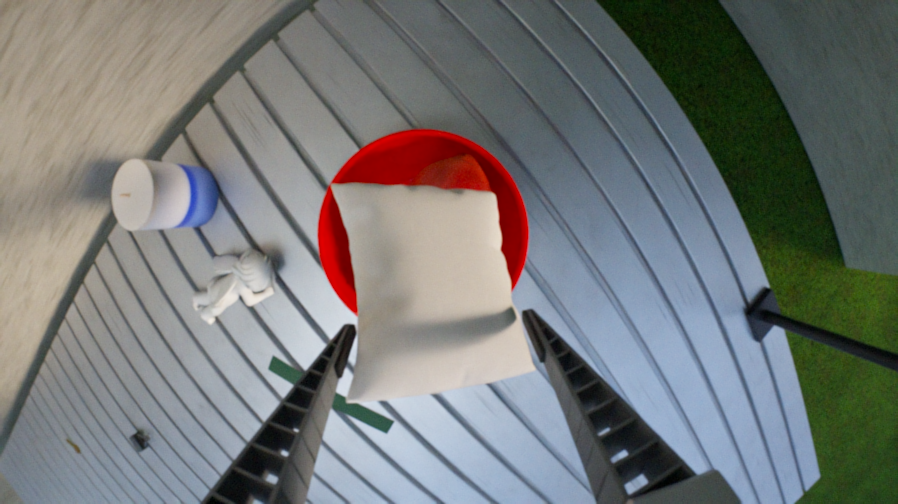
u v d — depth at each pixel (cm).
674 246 36.3
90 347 39.5
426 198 15.6
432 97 35.5
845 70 66.2
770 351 37.3
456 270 14.2
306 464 8.1
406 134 28.1
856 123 72.2
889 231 76.1
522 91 36.4
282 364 38.3
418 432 40.1
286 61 35.3
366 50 35.1
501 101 35.4
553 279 36.9
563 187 36.1
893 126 59.4
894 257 77.4
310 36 35.0
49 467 43.6
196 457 40.5
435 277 13.7
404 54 35.1
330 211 30.1
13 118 17.4
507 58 34.9
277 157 36.3
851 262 101.1
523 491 39.5
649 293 36.9
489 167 30.0
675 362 37.6
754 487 39.9
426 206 15.2
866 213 84.0
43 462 43.4
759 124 102.7
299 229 38.2
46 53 16.5
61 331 39.5
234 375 38.8
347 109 35.7
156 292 38.1
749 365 37.6
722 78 101.7
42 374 40.7
